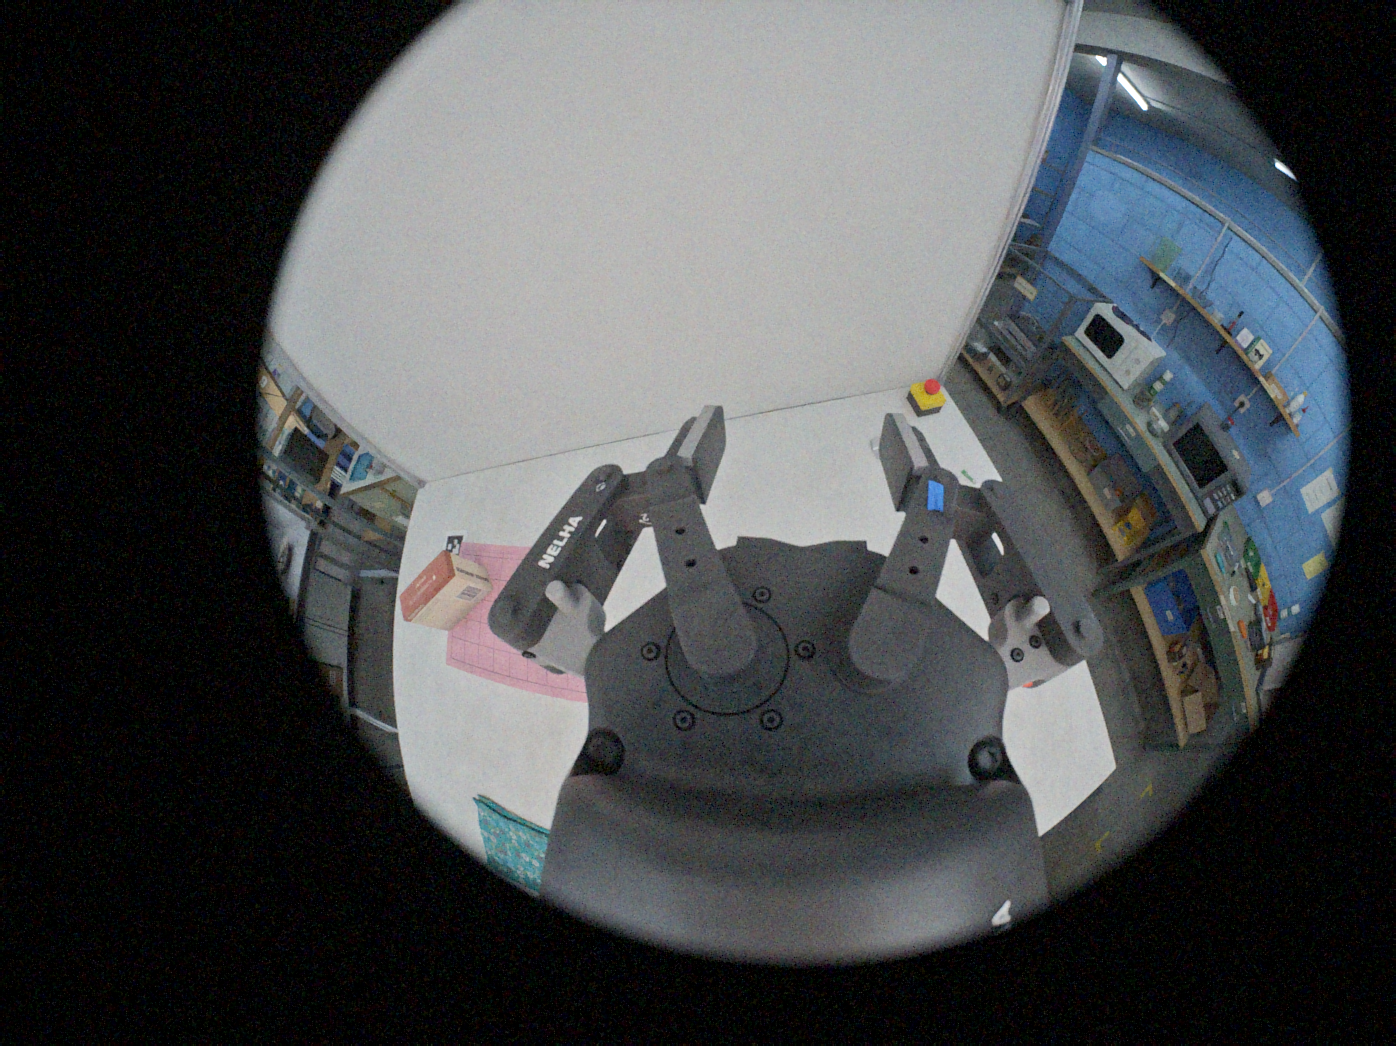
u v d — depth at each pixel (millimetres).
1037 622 52
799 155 319
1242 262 447
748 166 316
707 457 107
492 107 131
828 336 596
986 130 308
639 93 202
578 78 159
